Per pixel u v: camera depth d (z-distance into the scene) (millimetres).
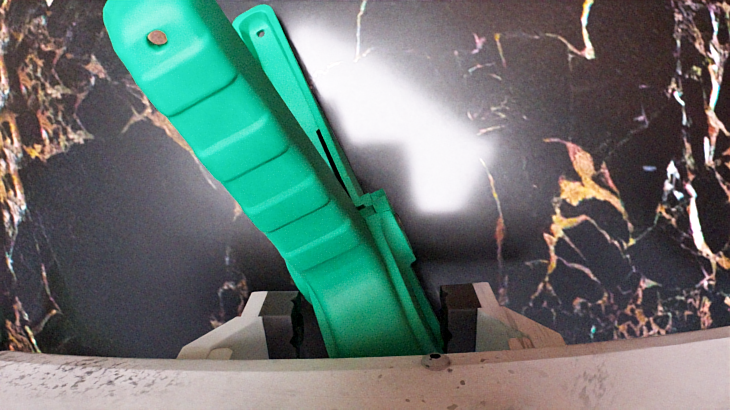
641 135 195
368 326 123
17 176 208
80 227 209
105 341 216
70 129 204
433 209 202
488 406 82
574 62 192
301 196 101
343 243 116
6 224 211
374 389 88
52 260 212
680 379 82
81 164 206
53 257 212
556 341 110
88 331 216
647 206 198
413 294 140
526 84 194
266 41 193
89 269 212
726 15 186
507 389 85
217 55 75
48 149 206
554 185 199
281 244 112
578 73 193
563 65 193
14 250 212
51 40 200
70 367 96
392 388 88
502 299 205
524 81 194
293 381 92
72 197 208
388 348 120
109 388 90
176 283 210
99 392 89
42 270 213
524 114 196
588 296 204
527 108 195
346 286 127
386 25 194
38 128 205
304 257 116
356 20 194
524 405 81
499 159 198
